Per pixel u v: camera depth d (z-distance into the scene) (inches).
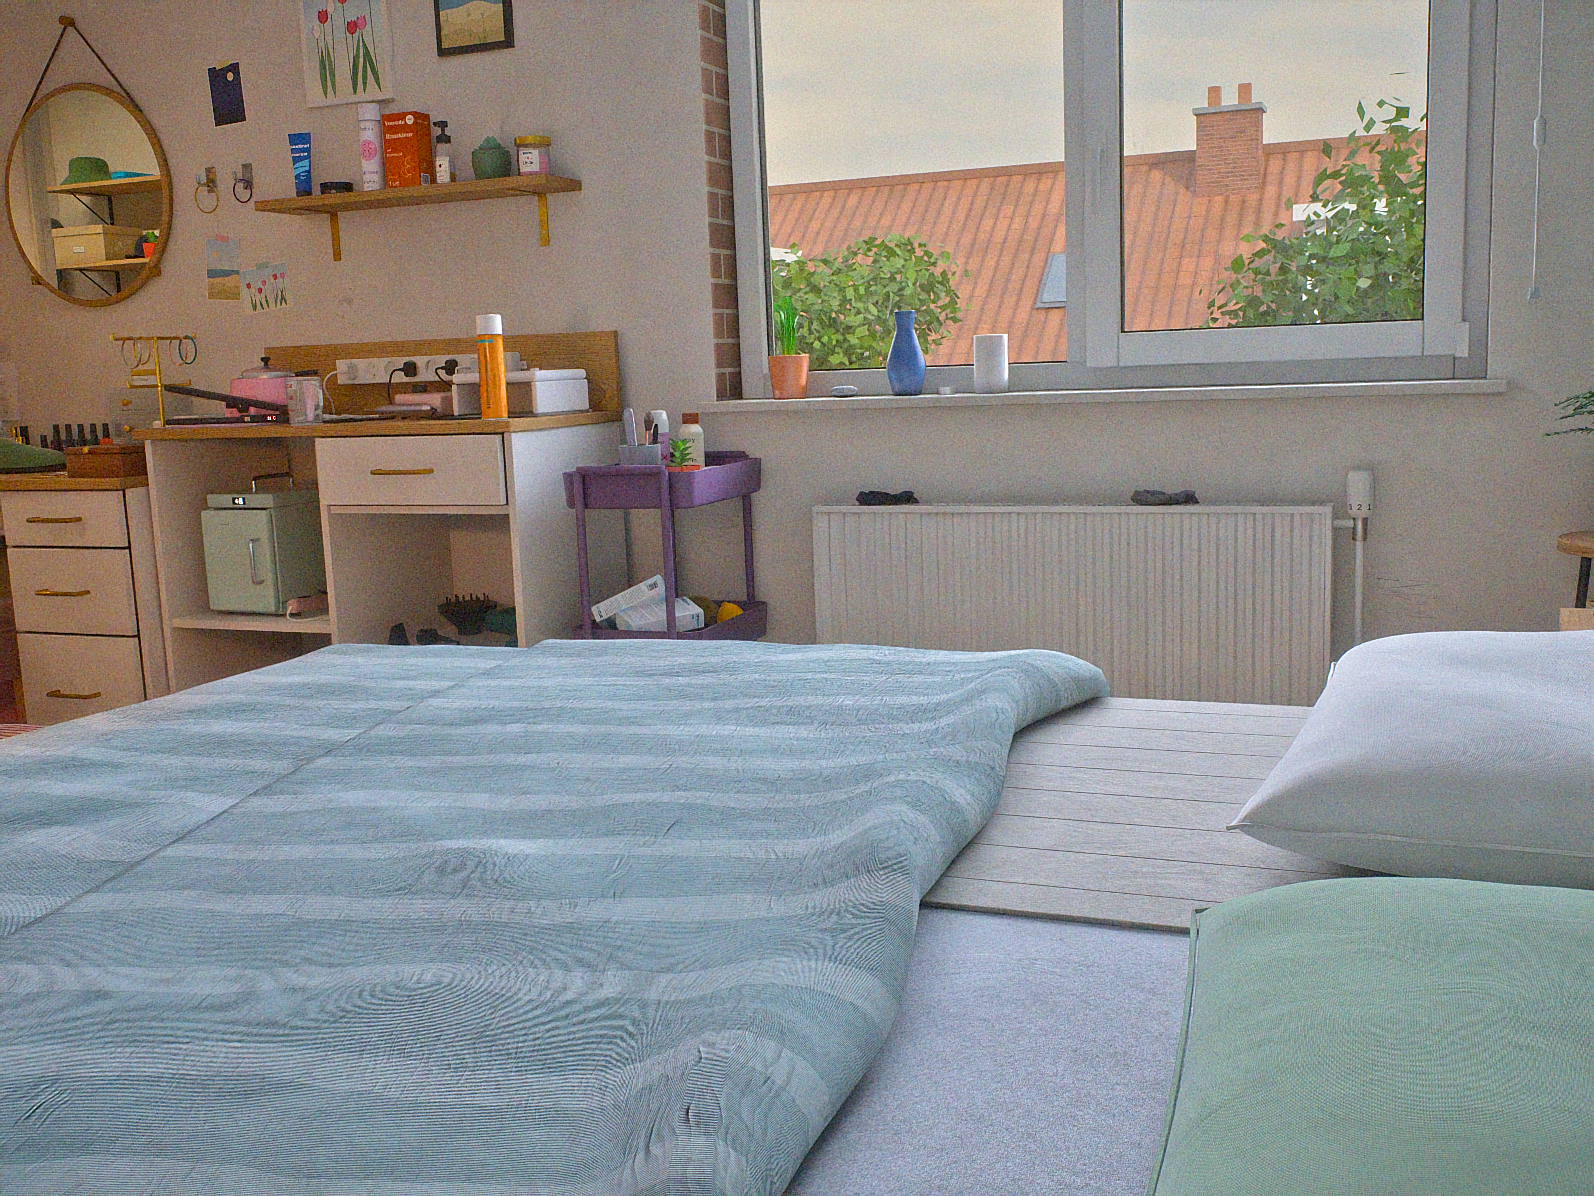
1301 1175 22.10
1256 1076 25.83
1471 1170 21.39
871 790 50.73
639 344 131.26
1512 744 45.18
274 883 46.37
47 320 156.02
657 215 128.77
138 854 52.26
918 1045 37.80
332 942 41.34
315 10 137.54
